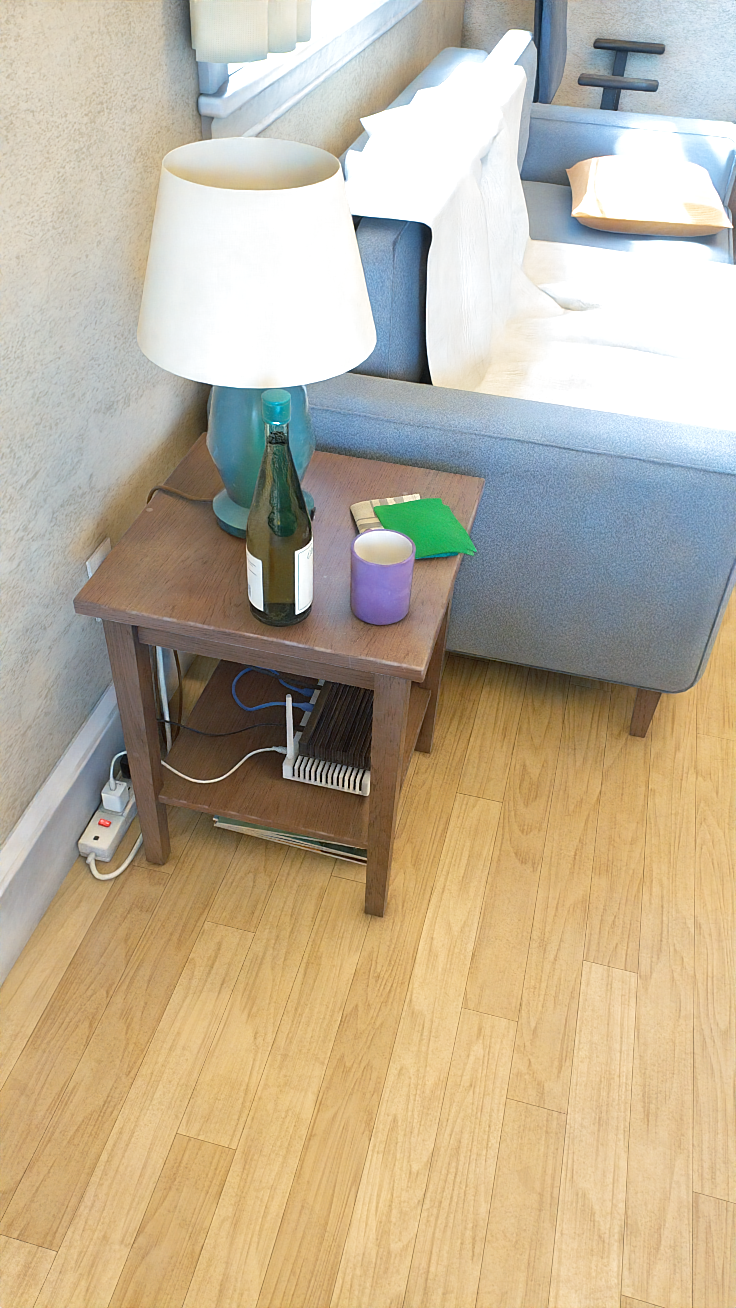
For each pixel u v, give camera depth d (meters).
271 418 1.118
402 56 2.882
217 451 1.354
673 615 1.712
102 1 1.300
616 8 3.526
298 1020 1.491
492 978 1.554
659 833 1.780
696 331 2.264
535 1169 1.347
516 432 1.603
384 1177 1.332
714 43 3.520
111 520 1.606
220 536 1.431
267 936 1.594
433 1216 1.299
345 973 1.551
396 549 1.300
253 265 1.127
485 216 1.914
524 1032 1.491
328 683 1.695
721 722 1.996
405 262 1.672
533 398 1.993
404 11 2.759
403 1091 1.418
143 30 1.415
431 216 1.635
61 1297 1.218
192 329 1.171
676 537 1.621
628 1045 1.482
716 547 1.616
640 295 2.329
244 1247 1.264
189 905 1.632
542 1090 1.427
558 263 2.545
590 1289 1.245
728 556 1.629
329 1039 1.470
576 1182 1.337
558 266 2.530
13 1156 1.335
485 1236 1.284
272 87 1.891
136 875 1.671
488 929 1.619
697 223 2.689
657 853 1.747
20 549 1.352
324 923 1.616
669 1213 1.314
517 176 2.211
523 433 1.601
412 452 1.643
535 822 1.788
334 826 1.559
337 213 1.159
